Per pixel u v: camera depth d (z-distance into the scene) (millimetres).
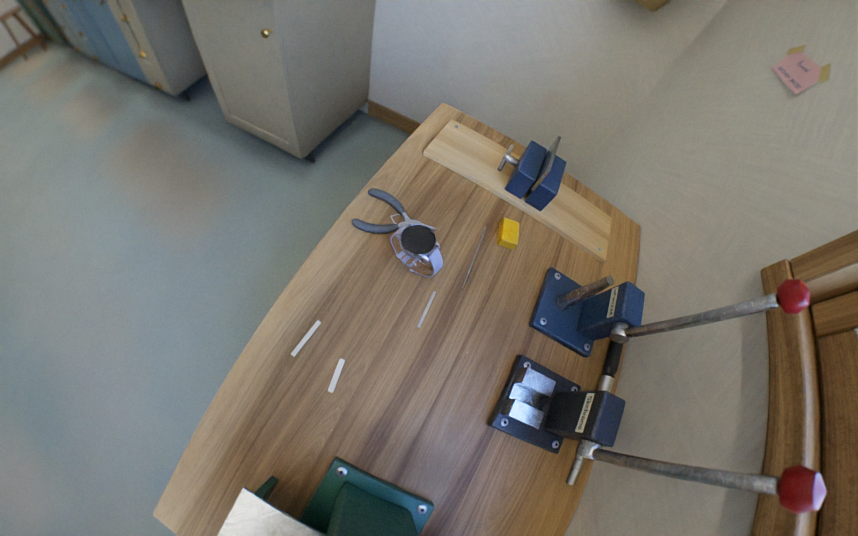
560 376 389
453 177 501
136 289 960
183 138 1287
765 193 263
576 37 793
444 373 375
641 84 802
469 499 316
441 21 964
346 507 219
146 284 982
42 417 599
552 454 358
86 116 1180
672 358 339
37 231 855
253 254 1156
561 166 478
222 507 246
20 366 624
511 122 1247
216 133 1343
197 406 878
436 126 544
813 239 175
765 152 273
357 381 348
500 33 914
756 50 306
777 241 227
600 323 368
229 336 1011
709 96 451
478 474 331
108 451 678
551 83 996
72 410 675
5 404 530
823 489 63
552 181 456
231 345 1001
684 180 476
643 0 521
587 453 263
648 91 807
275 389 321
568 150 1216
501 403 360
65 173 1013
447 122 556
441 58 1119
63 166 1022
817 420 124
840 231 142
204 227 1143
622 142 883
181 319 979
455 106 1314
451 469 328
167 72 1129
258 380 320
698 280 353
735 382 222
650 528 212
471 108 1284
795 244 199
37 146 997
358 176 1413
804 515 85
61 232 909
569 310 433
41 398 626
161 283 1004
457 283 427
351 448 315
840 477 83
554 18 773
